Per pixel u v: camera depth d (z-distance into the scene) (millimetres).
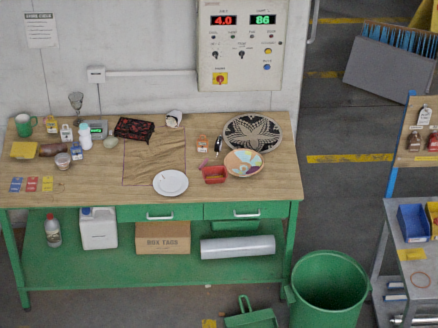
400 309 4165
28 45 3868
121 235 4465
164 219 3893
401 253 3662
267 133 4099
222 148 4029
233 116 4207
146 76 4044
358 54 5680
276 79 3909
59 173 3881
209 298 4435
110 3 3733
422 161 3735
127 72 3997
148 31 3855
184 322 4319
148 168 3916
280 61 3834
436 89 5796
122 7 3752
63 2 3715
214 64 3824
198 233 4485
